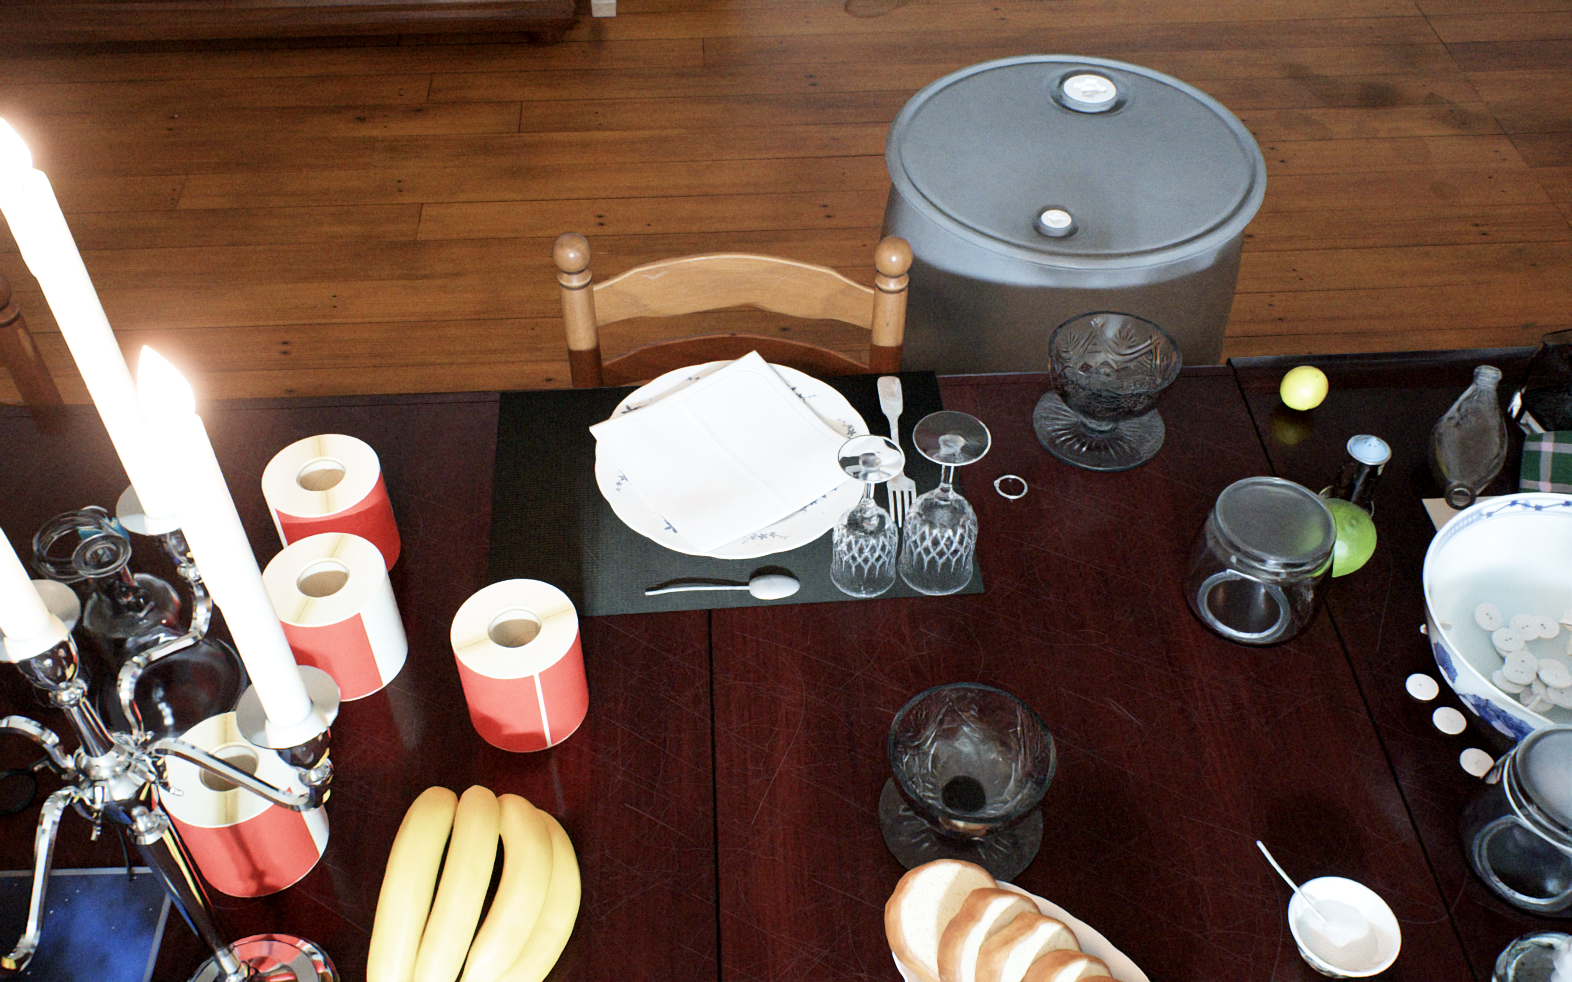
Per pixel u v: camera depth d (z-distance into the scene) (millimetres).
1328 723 1237
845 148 3159
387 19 3335
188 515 633
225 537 648
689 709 1248
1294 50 3419
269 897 1132
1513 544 1288
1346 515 1299
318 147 3165
